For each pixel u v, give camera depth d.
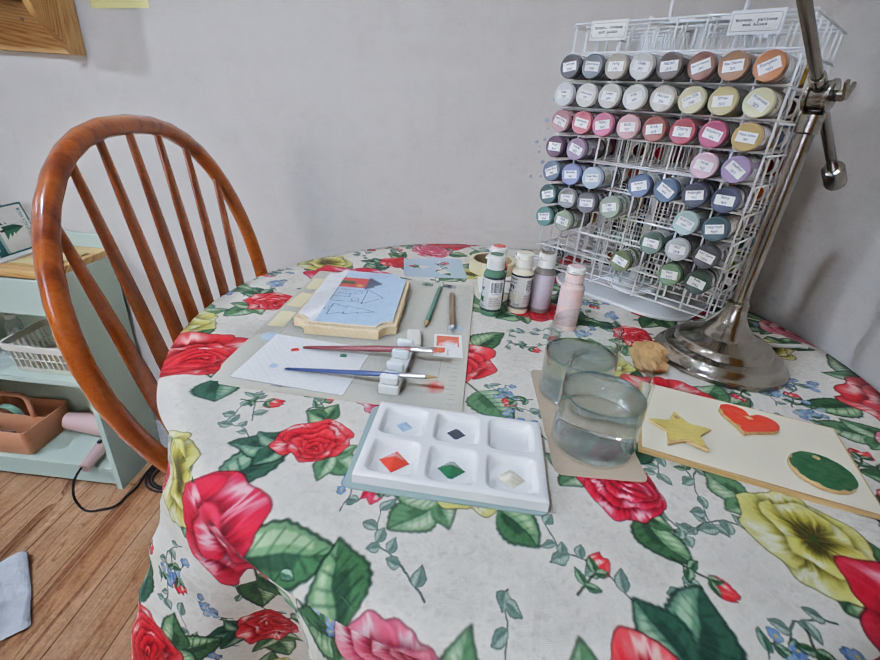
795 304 0.885
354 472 0.399
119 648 0.944
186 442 0.434
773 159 0.701
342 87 0.984
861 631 0.312
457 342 0.652
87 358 0.545
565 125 0.774
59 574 1.077
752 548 0.369
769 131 0.606
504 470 0.424
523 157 1.014
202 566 0.431
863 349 0.730
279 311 0.709
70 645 0.944
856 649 0.301
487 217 1.078
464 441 0.457
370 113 1.001
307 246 1.148
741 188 0.639
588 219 0.853
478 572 0.334
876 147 0.741
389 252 1.012
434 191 1.063
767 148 0.611
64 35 0.940
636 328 0.739
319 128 1.024
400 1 0.907
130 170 1.102
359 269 0.908
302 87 0.990
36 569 1.084
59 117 1.062
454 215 1.083
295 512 0.371
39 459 1.294
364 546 0.347
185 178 1.099
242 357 0.580
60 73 1.020
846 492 0.419
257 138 1.045
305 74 0.979
